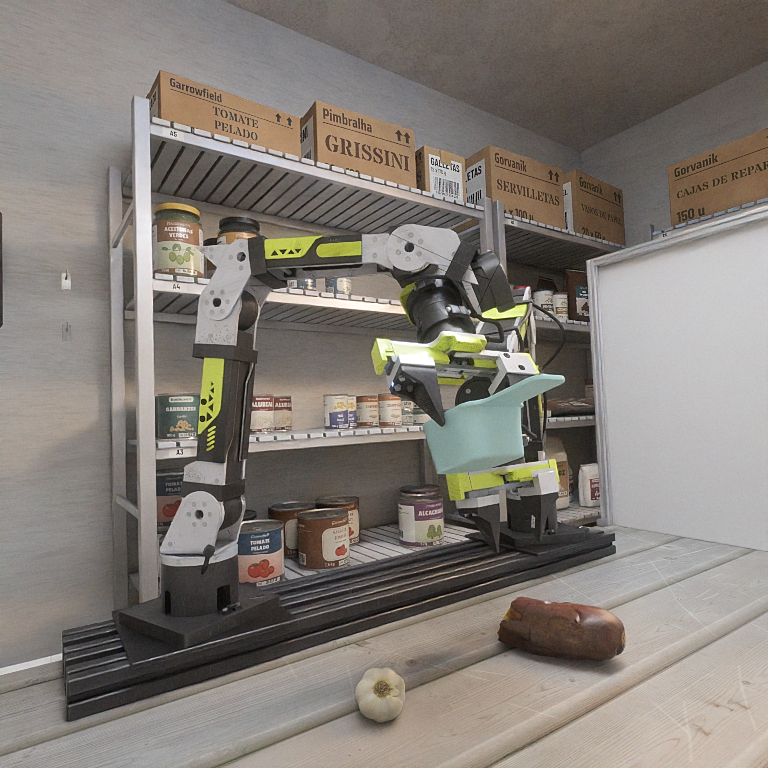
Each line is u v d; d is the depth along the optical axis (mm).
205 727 504
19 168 1465
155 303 1493
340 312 1732
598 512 2191
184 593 626
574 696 533
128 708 543
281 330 1892
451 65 2236
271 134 1516
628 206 2810
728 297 1061
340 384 2020
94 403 1536
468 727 488
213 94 1419
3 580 1389
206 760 455
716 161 2098
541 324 2058
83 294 1537
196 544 639
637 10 1963
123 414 1545
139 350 1202
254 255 636
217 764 449
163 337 1658
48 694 577
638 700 521
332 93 2081
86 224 1552
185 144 1310
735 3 1948
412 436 1655
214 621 608
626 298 1245
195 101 1387
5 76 1459
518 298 884
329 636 682
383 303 1615
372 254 615
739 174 2033
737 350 1048
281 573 1422
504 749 454
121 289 1562
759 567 914
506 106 2556
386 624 731
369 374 2101
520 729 482
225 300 645
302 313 1724
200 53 1782
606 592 822
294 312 1702
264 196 1701
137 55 1664
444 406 2320
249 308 671
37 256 1477
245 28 1883
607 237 2510
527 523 976
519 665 601
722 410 1072
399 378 511
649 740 459
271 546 1395
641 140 2749
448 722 497
